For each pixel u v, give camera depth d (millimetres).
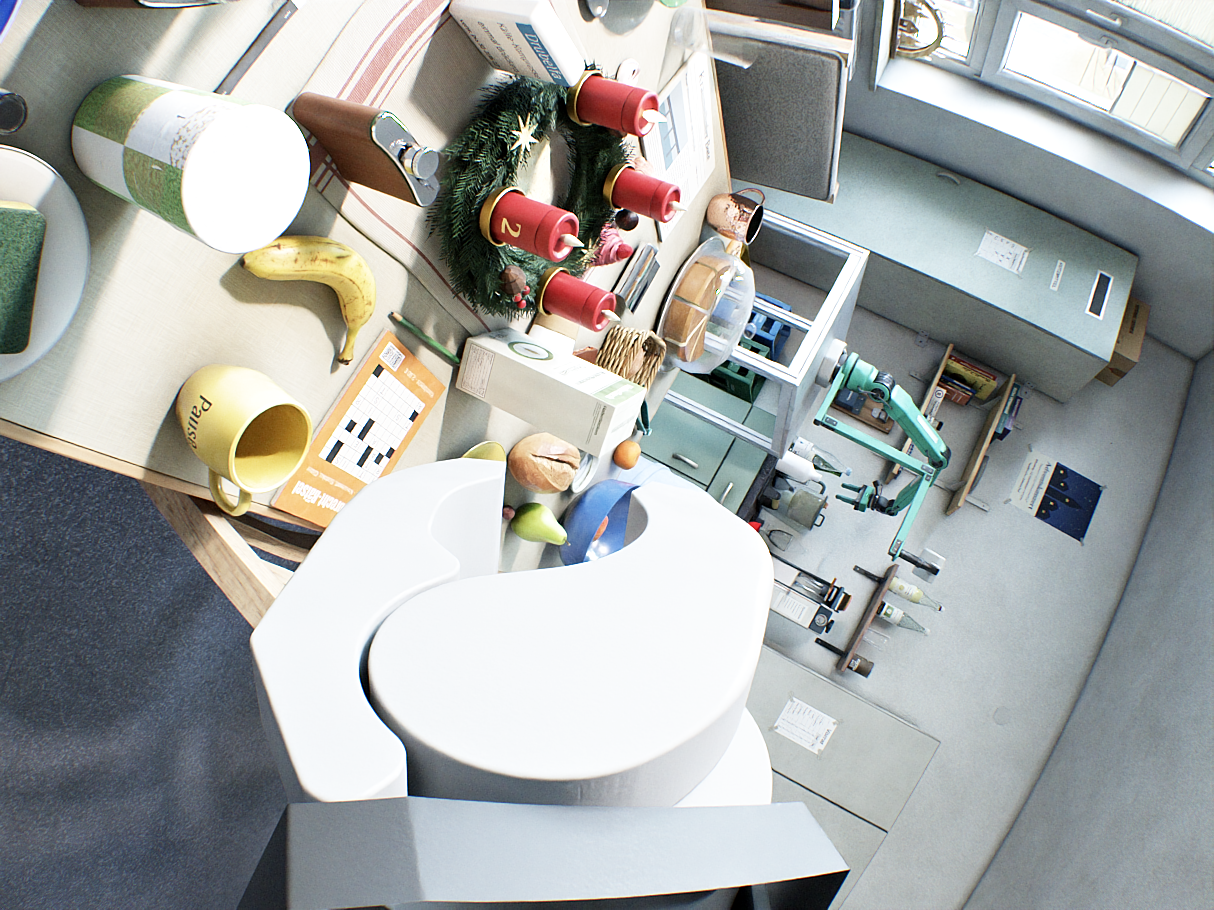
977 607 2802
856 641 2716
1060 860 1967
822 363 2284
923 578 2034
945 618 2826
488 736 68
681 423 2874
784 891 82
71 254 345
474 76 599
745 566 114
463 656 81
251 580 543
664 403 2914
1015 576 2793
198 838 1906
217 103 280
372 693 74
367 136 423
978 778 2603
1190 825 1392
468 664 79
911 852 2585
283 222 331
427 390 774
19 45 264
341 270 536
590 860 59
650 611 97
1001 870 2343
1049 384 2845
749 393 3096
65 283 350
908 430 2276
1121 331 2562
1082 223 2569
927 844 2578
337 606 86
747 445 2785
